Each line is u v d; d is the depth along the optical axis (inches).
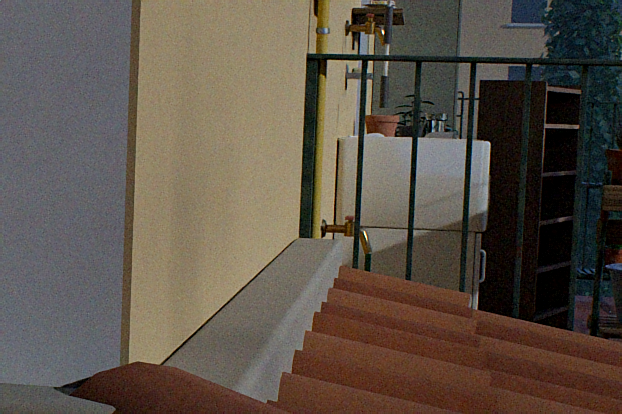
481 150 191.35
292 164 127.91
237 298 87.43
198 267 74.93
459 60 134.34
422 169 192.96
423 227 193.49
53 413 54.22
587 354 116.42
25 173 57.75
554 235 287.53
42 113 57.44
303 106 136.75
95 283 57.53
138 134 57.20
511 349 110.31
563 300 287.45
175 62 64.91
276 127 112.03
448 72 318.20
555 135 286.34
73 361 57.94
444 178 192.50
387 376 81.70
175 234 67.22
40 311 58.05
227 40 81.70
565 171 277.50
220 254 83.21
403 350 95.43
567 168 285.66
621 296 145.40
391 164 193.69
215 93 77.99
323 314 98.24
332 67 177.64
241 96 89.31
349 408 73.24
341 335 96.23
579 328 292.34
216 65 77.84
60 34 57.07
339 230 171.92
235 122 87.03
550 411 87.14
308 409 67.87
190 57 69.02
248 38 91.40
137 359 59.33
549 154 287.08
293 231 132.45
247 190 94.92
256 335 72.81
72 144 57.30
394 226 194.22
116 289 57.39
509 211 265.64
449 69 318.11
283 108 116.96
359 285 120.73
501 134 265.51
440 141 192.34
